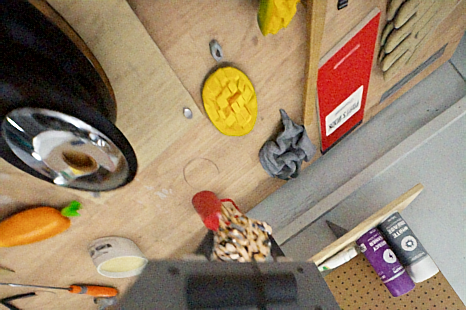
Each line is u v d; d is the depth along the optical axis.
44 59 0.149
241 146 0.381
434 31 0.409
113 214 0.352
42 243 0.325
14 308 0.394
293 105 0.370
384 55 0.375
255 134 0.376
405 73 0.464
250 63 0.277
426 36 0.376
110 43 0.188
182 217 0.452
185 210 0.439
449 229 0.528
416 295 0.519
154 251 0.496
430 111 0.529
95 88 0.183
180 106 0.261
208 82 0.259
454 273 0.528
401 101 0.537
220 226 0.183
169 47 0.221
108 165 0.179
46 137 0.143
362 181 0.531
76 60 0.167
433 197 0.532
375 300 0.532
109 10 0.173
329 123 0.447
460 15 0.411
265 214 0.589
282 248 0.584
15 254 0.315
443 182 0.528
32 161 0.151
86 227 0.344
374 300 0.532
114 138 0.174
